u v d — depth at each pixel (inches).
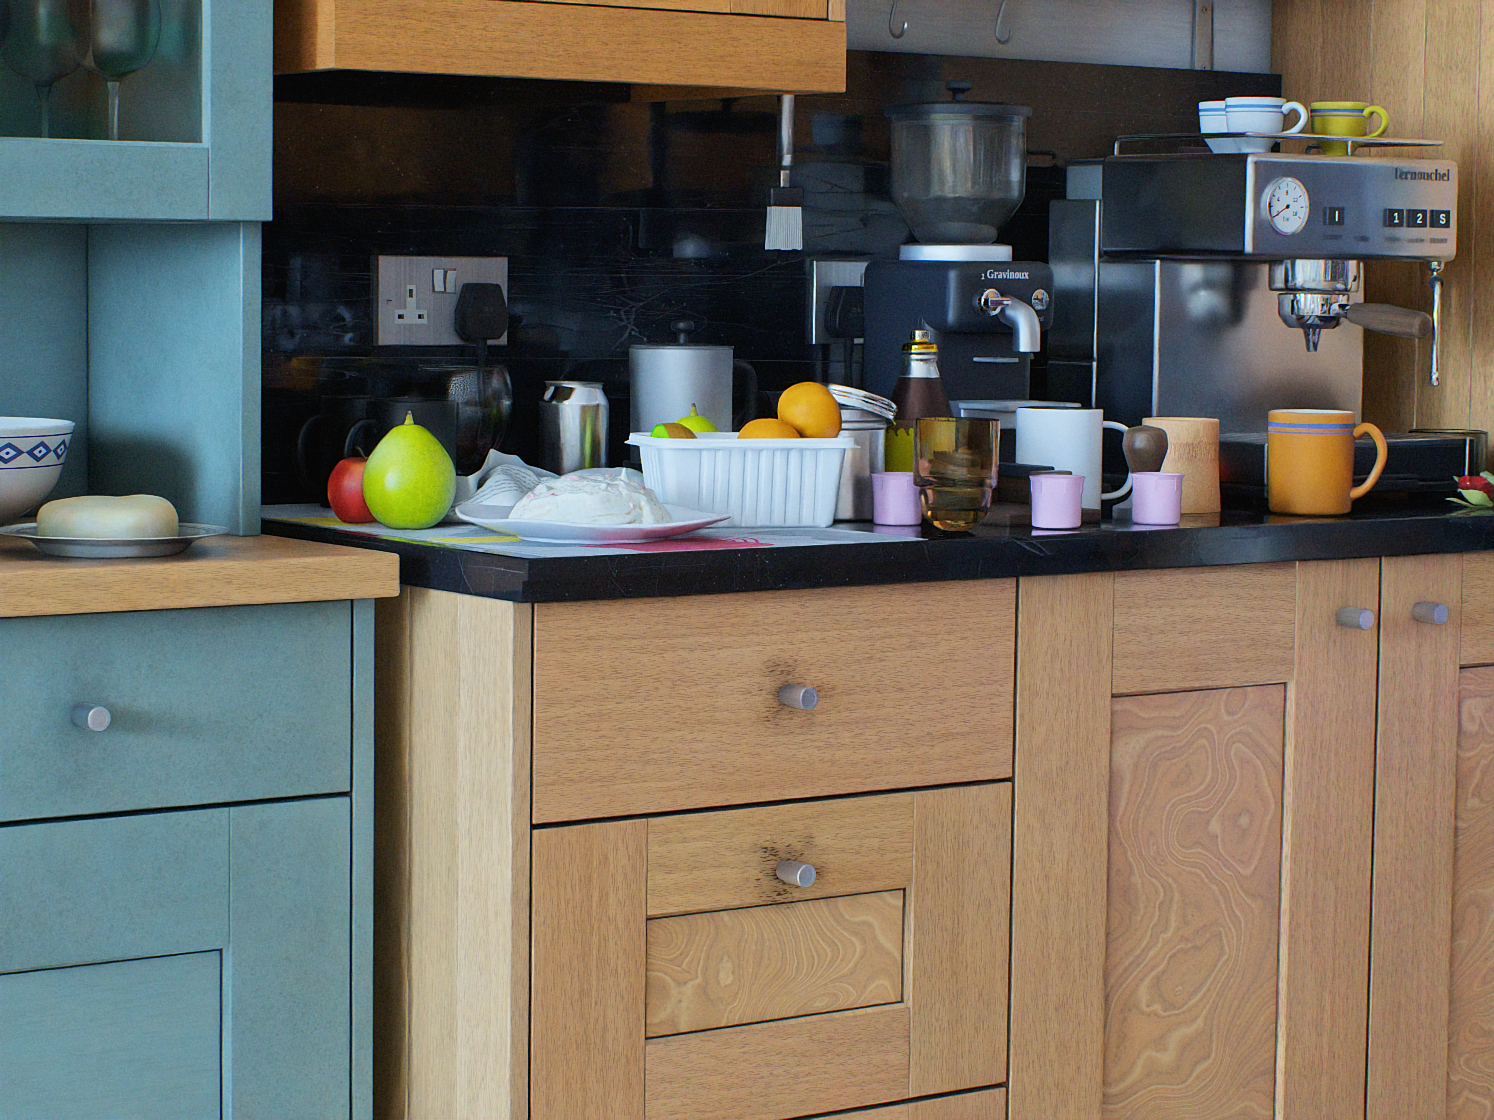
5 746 106.13
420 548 114.04
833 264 145.67
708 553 112.96
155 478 123.17
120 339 124.94
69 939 107.84
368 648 113.30
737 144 142.77
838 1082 118.85
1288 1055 131.37
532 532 113.53
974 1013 122.16
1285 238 138.46
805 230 145.09
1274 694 130.00
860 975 119.45
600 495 114.29
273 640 111.25
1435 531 132.65
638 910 113.49
